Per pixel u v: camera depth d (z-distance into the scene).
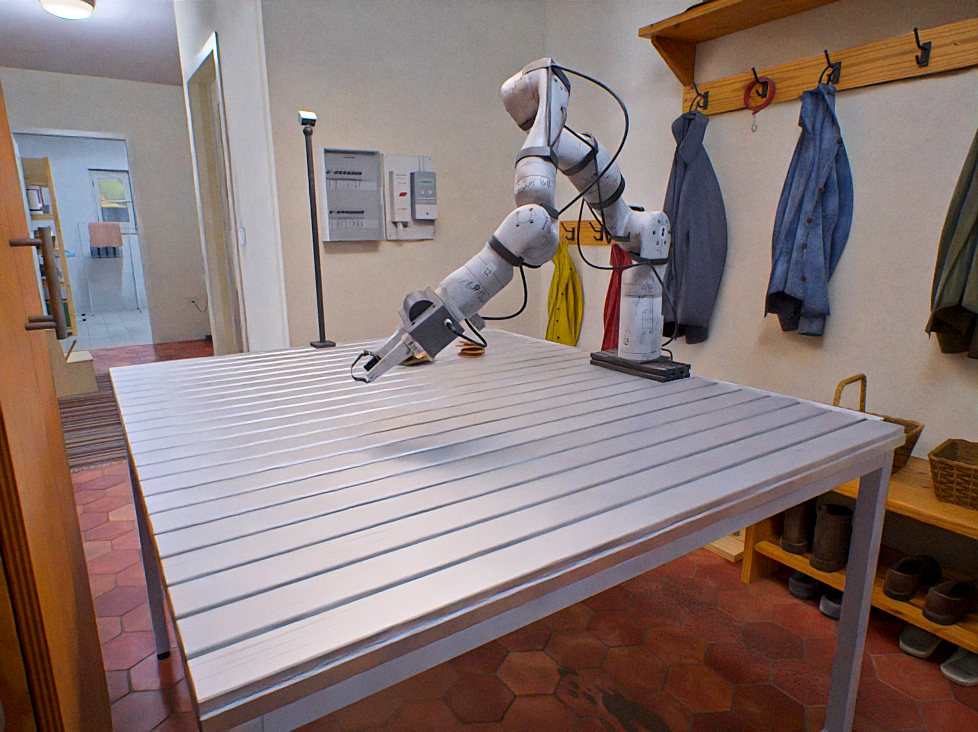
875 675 1.617
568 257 3.017
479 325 1.029
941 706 1.509
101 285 9.083
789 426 1.032
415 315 0.955
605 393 1.248
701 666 1.651
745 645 1.736
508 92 1.096
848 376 2.046
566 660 1.678
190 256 6.509
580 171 1.198
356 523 0.708
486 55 2.899
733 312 2.374
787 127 2.105
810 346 2.139
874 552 1.071
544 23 3.042
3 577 0.527
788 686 1.577
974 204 1.569
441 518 0.718
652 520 0.708
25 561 0.535
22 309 0.811
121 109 5.938
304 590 0.578
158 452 0.943
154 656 1.714
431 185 2.781
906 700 1.528
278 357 1.644
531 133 1.030
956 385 1.794
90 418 3.881
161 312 6.457
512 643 1.749
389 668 0.540
